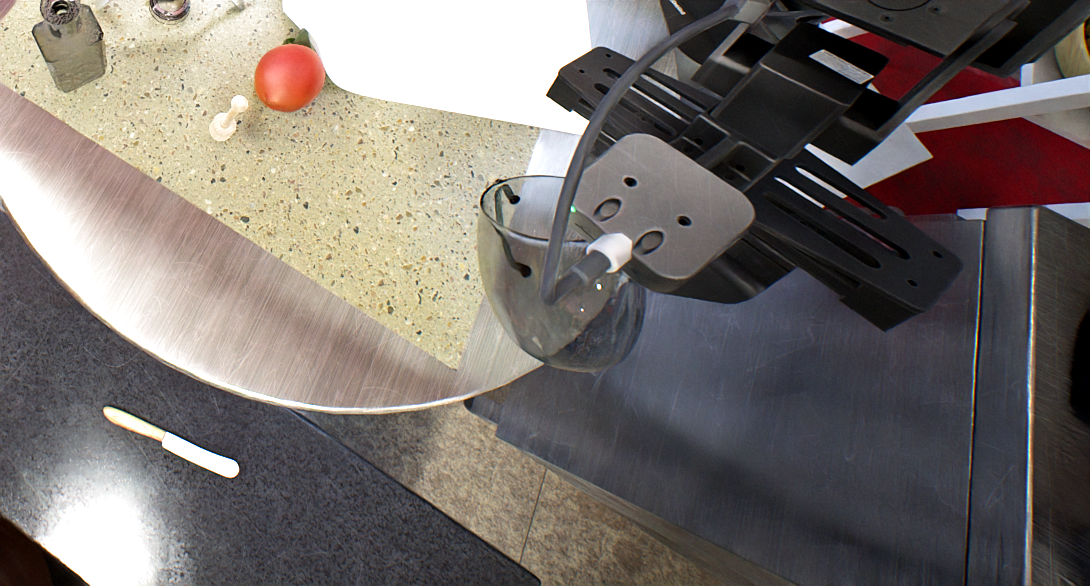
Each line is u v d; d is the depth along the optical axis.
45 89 0.547
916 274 0.243
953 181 1.532
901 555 0.583
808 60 0.241
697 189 0.235
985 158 1.557
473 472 1.273
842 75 0.235
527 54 0.571
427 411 1.314
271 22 0.578
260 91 0.503
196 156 0.527
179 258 0.496
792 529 0.670
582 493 1.264
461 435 1.298
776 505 0.696
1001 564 0.525
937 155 1.557
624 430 0.922
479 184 0.524
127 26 0.573
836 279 0.257
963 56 0.209
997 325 0.606
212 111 0.543
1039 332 0.583
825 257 0.249
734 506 0.734
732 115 0.255
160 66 0.558
